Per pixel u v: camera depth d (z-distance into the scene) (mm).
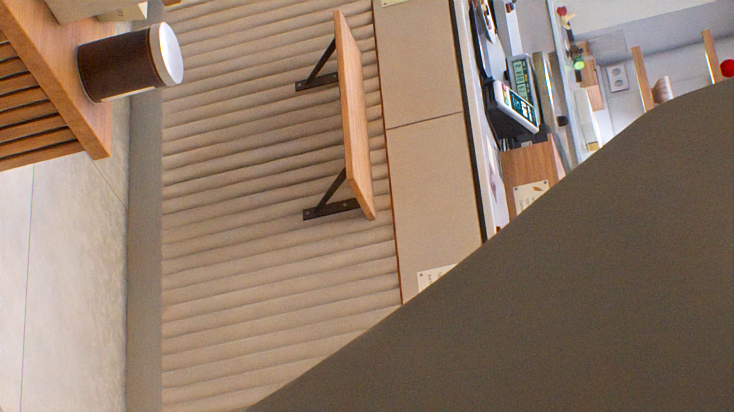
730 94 79
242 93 4177
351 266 3776
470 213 3760
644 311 58
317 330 3696
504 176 4086
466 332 59
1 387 3164
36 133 2450
